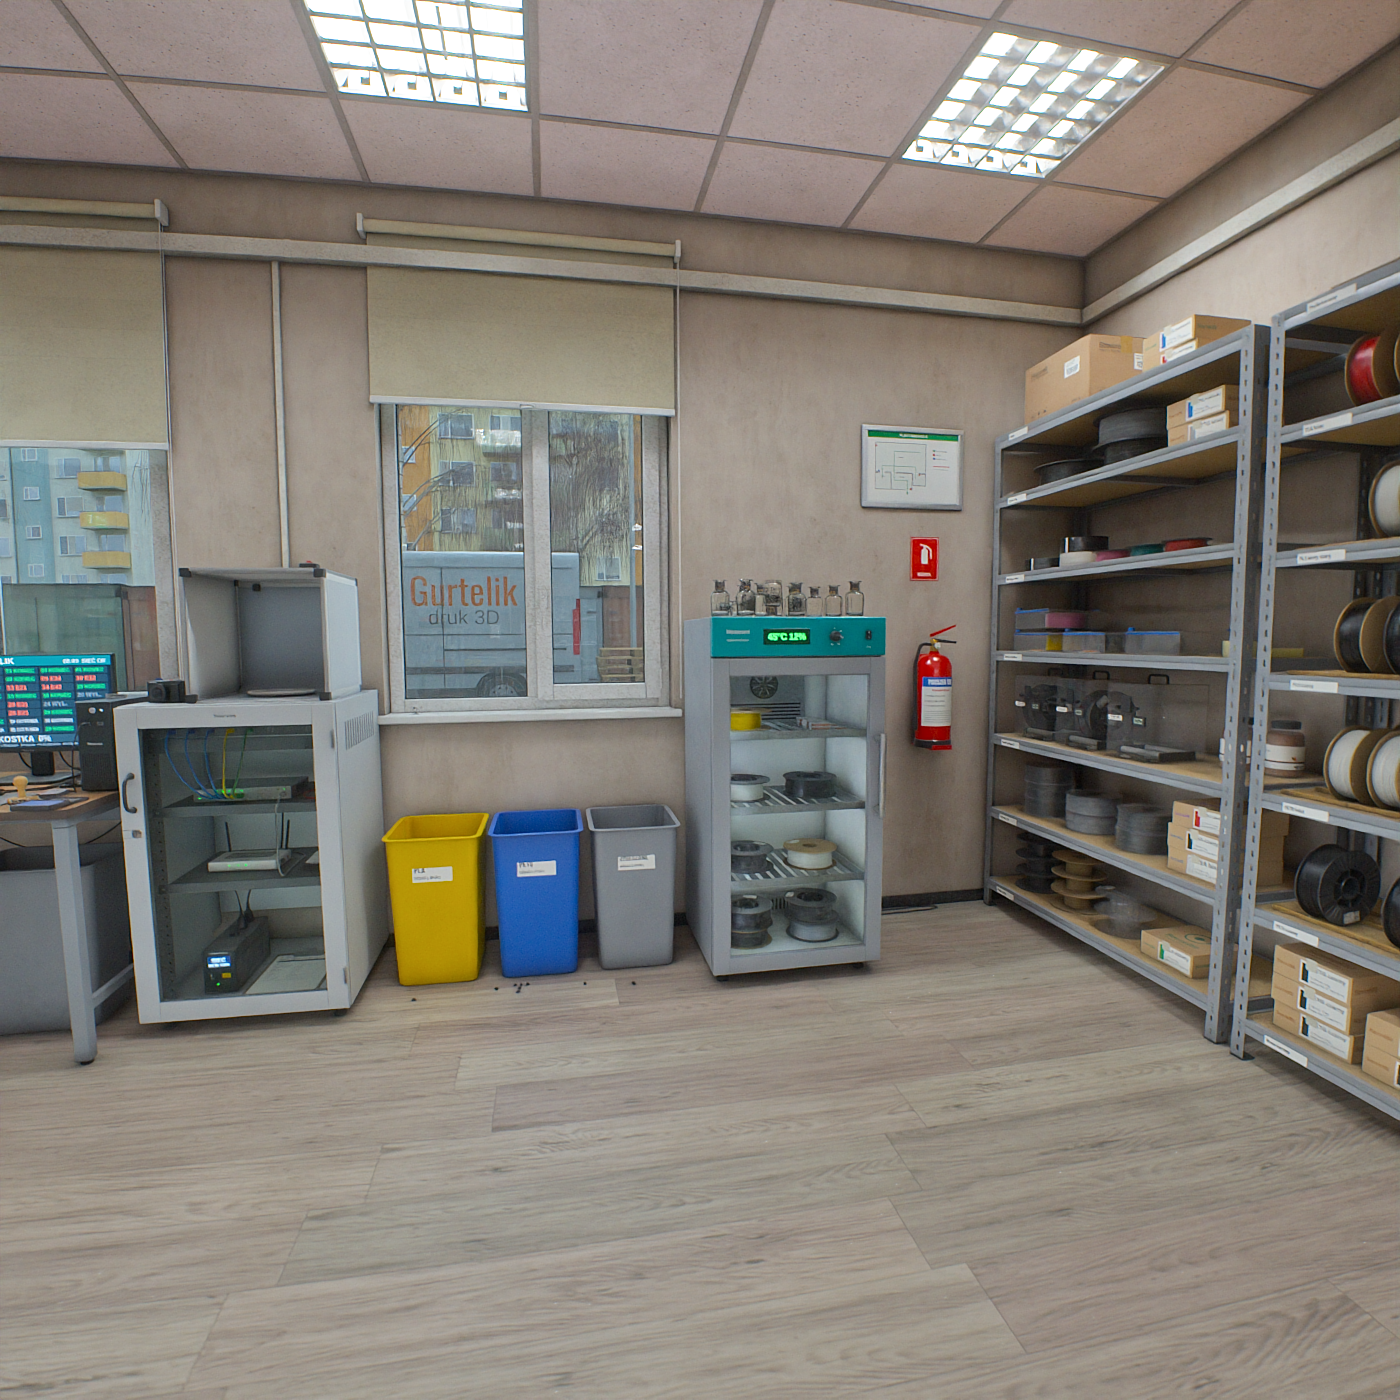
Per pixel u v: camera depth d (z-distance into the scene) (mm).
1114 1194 1542
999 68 2123
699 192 2695
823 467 3025
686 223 2840
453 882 2511
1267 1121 1761
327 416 2656
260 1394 1123
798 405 2984
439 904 2511
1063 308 3128
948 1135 1745
